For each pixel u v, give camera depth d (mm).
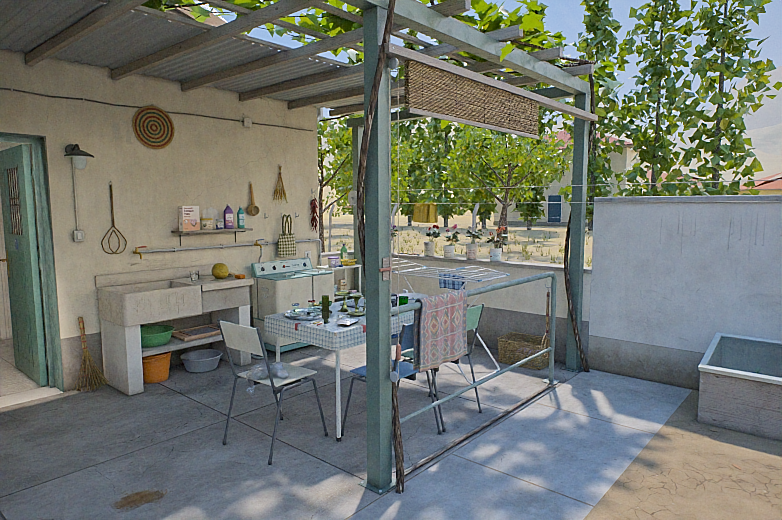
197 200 5116
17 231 4623
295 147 5968
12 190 4659
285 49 3864
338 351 3356
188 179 5032
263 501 2728
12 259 4778
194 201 5094
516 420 3743
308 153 6116
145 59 4023
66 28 3421
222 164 5292
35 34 3558
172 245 4958
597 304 4827
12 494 2800
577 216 4729
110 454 3251
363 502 2717
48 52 3670
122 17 3221
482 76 3177
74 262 4337
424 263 6106
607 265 4738
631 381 4562
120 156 4551
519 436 3483
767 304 3982
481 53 3375
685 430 3571
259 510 2648
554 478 2947
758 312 4024
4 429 3618
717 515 2593
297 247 6090
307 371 3433
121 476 2984
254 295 5528
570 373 4793
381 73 2566
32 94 4035
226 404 4063
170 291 4395
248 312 5048
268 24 3787
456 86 3008
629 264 4613
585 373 4782
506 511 2630
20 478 2967
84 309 4419
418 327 3119
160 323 4922
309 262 6056
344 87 5177
